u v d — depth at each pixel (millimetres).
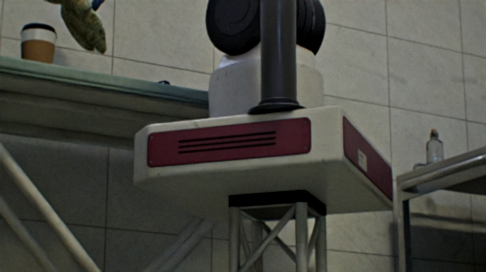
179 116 1886
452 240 2563
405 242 2364
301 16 1641
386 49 2607
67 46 2184
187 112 1861
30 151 2089
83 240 2099
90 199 2127
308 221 2372
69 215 2097
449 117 2656
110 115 1827
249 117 1424
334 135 1373
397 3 2661
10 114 1879
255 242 1649
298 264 1501
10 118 1904
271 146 1400
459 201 2604
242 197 1558
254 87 1566
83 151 2145
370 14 2609
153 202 2194
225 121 1436
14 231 1880
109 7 2254
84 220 2110
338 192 1545
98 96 1773
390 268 2452
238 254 1544
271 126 1407
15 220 1876
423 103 2624
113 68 2224
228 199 1567
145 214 2179
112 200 2150
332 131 1375
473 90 2718
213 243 2240
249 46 1609
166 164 1450
